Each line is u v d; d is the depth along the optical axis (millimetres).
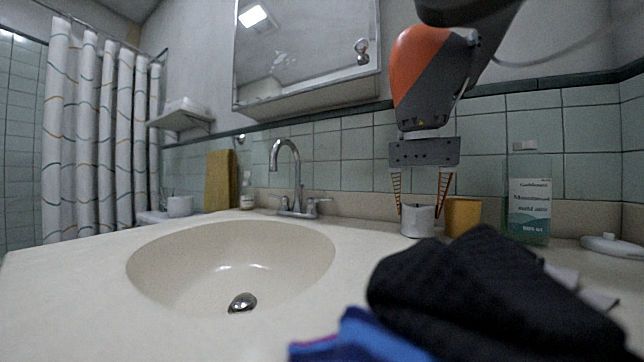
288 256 427
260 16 514
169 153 1056
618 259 198
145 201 981
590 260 202
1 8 781
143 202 969
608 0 260
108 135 837
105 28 1206
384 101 460
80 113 741
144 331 114
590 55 278
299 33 445
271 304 315
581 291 142
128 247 258
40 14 903
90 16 1118
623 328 61
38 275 164
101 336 105
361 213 484
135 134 954
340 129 524
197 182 898
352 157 507
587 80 276
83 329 108
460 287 80
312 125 569
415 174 430
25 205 901
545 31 310
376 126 474
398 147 328
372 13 357
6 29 796
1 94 804
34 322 108
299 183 518
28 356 85
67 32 687
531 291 86
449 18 155
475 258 117
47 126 649
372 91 446
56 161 674
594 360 61
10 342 91
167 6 1150
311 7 427
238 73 559
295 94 460
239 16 561
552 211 302
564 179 301
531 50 324
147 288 260
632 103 239
